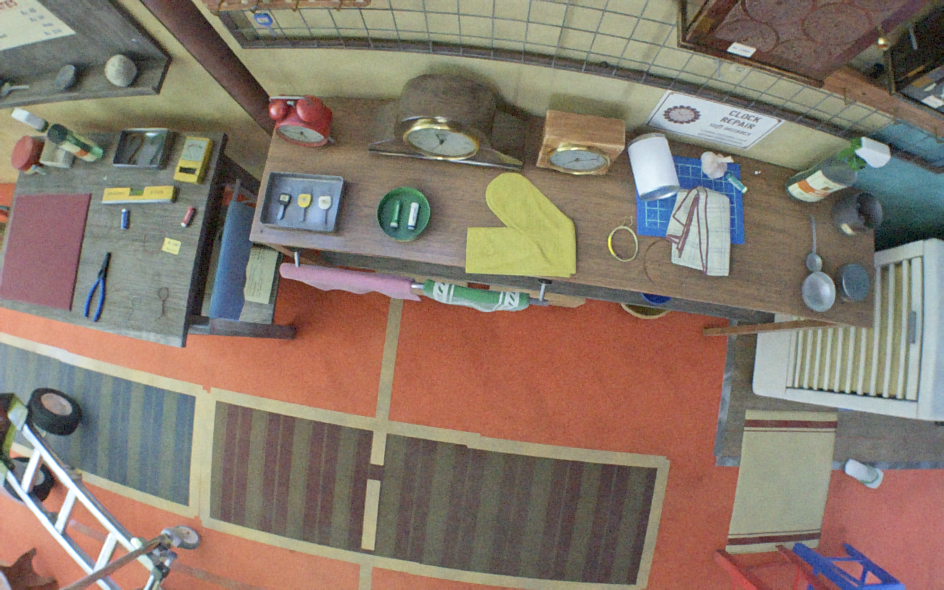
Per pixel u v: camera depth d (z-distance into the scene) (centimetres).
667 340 170.9
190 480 165.9
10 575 140.2
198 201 97.5
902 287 94.2
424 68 78.0
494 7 56.9
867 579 161.6
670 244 88.5
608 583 163.1
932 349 81.4
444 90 71.7
